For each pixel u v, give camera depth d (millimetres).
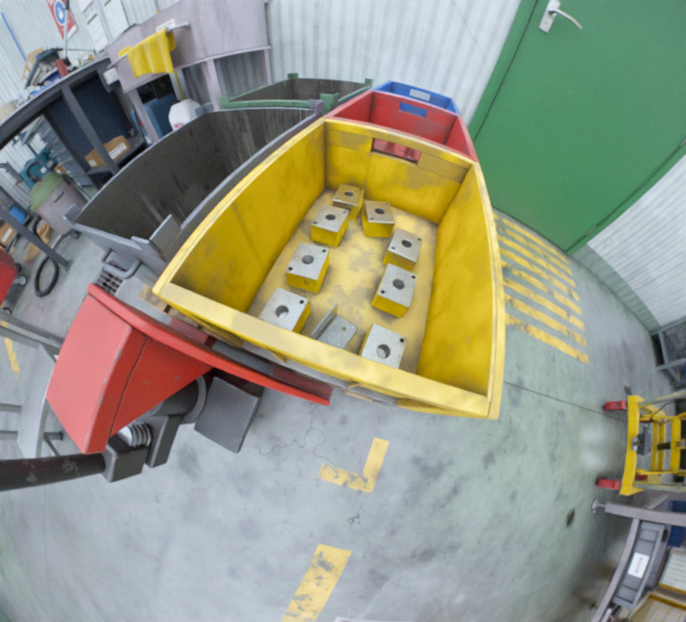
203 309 135
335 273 333
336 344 286
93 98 473
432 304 305
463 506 436
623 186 379
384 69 552
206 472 445
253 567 338
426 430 531
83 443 96
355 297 318
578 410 544
